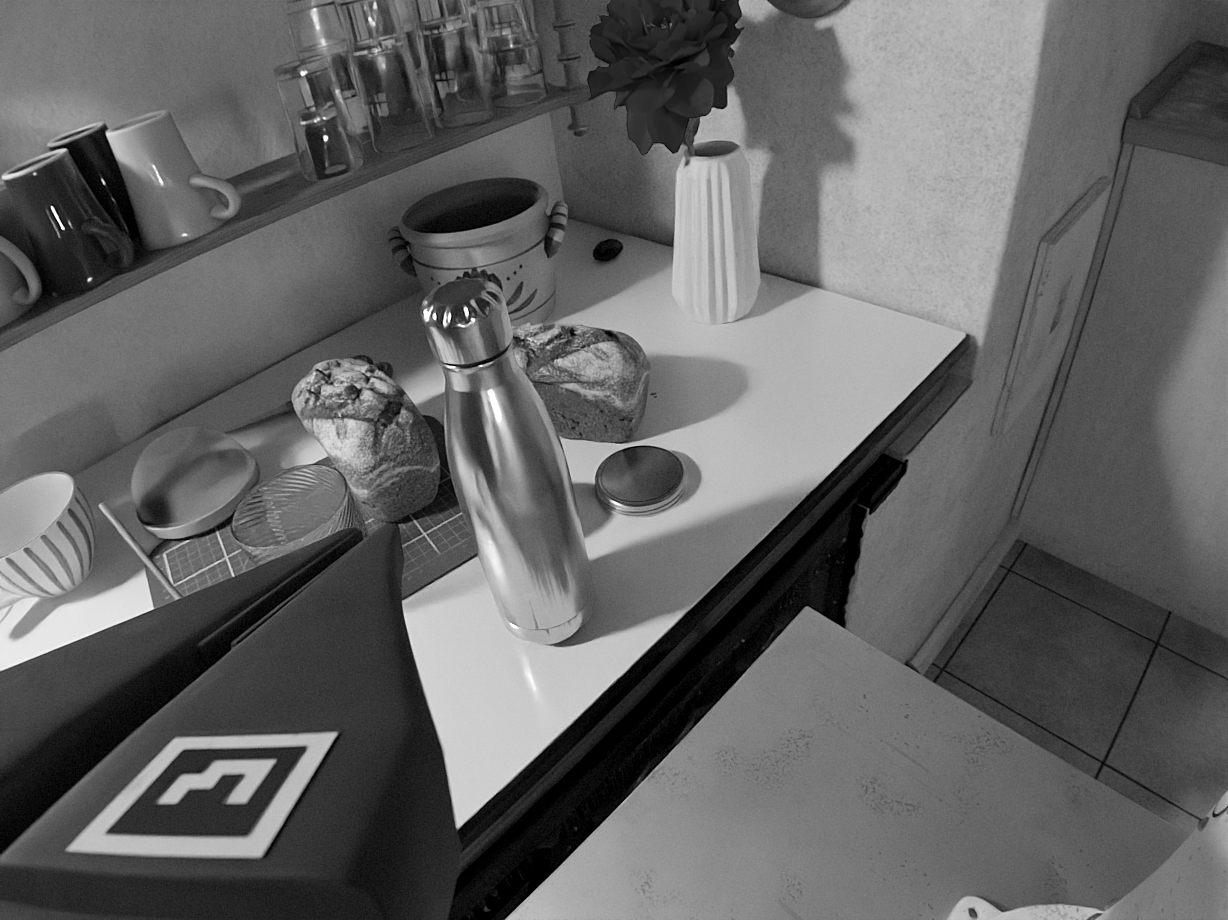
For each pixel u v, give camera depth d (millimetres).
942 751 348
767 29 685
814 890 308
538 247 763
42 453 702
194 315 766
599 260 933
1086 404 1078
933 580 1012
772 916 302
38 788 64
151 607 558
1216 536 1010
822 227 768
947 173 633
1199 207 813
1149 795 996
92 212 527
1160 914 105
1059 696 1156
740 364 708
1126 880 282
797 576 599
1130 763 1042
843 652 403
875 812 331
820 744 363
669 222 938
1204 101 857
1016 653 1235
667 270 893
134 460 731
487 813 400
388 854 52
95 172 578
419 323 876
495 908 462
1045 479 1206
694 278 742
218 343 797
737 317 771
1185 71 978
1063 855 298
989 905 285
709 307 749
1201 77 954
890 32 599
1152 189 847
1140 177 851
